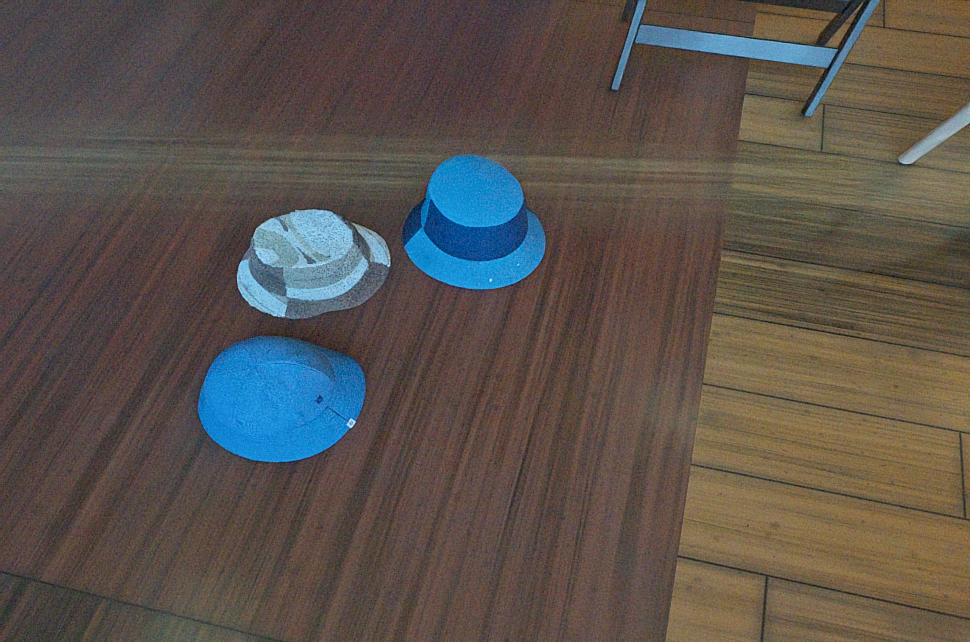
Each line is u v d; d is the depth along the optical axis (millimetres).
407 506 919
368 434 971
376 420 982
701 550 886
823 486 926
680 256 1121
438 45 1393
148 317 1073
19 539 902
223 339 1052
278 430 898
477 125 1277
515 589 864
